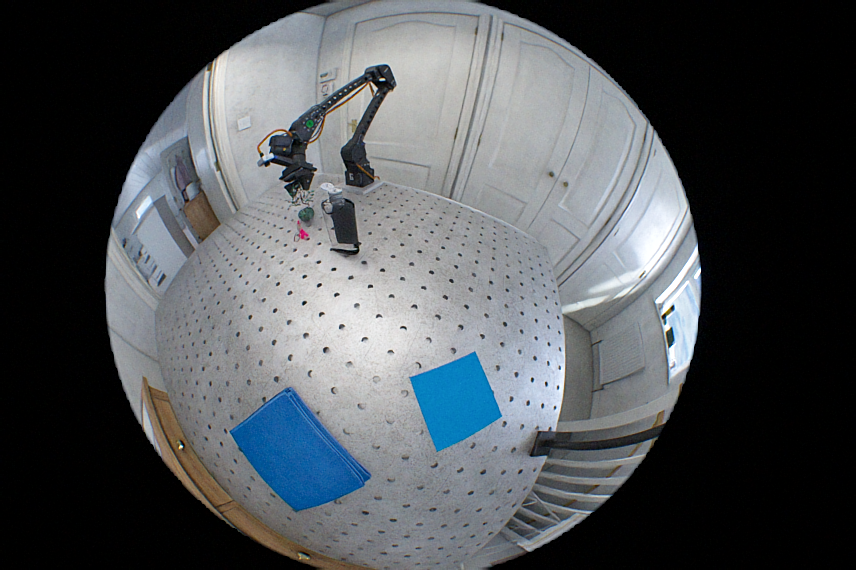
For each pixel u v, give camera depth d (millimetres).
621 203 283
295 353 236
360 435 176
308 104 555
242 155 442
